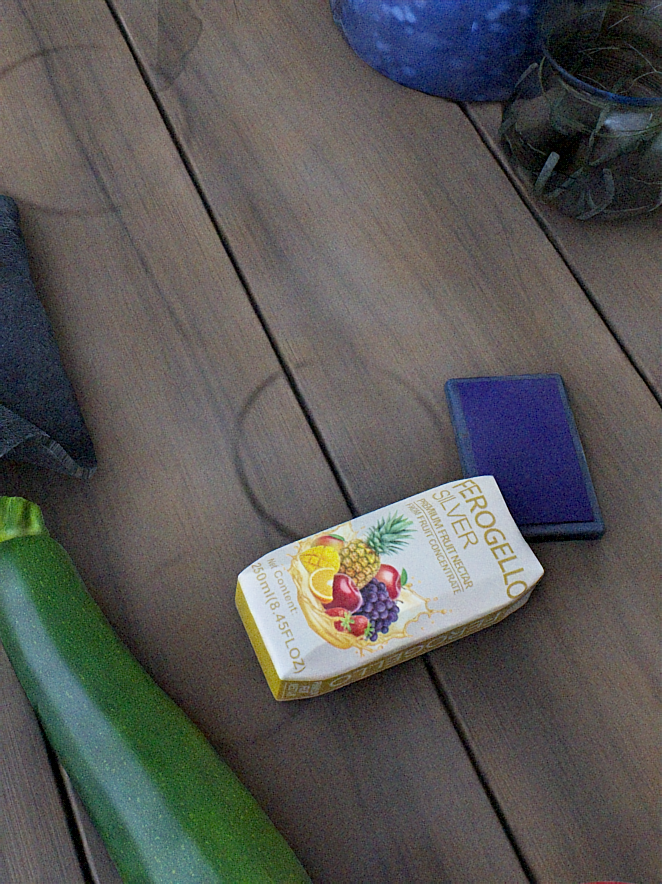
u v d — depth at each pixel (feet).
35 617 1.688
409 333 2.069
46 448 1.835
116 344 2.068
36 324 2.009
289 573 1.691
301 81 2.392
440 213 2.207
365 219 2.203
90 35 2.470
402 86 2.379
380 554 1.701
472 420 1.940
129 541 1.873
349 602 1.670
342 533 1.730
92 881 1.647
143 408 2.000
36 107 2.366
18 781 1.683
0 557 1.754
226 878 1.452
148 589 1.828
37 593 1.706
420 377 2.019
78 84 2.397
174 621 1.800
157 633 1.791
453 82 2.311
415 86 2.347
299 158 2.285
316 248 2.170
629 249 2.154
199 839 1.484
